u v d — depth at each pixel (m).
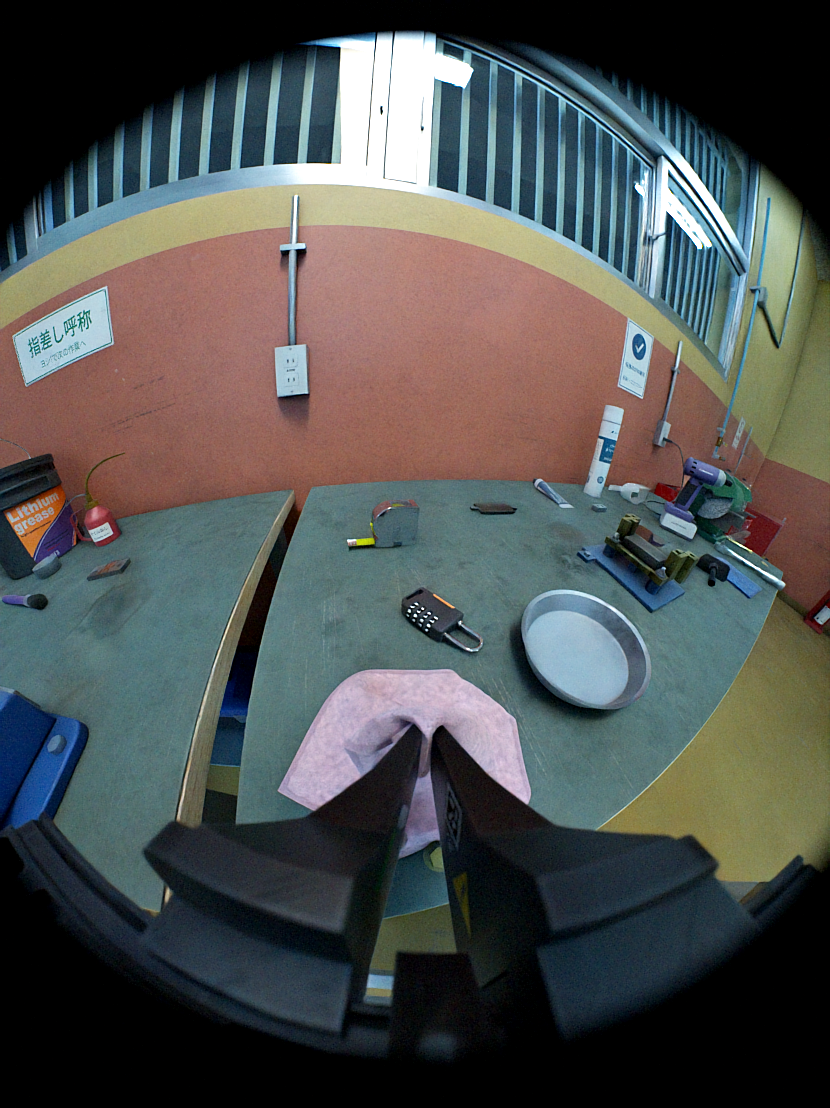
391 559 0.371
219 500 0.568
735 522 0.505
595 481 0.690
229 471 0.557
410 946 0.200
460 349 0.523
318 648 0.234
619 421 0.564
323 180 0.200
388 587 0.319
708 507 0.472
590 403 0.669
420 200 0.265
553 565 0.373
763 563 0.414
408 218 0.293
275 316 0.380
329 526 0.450
